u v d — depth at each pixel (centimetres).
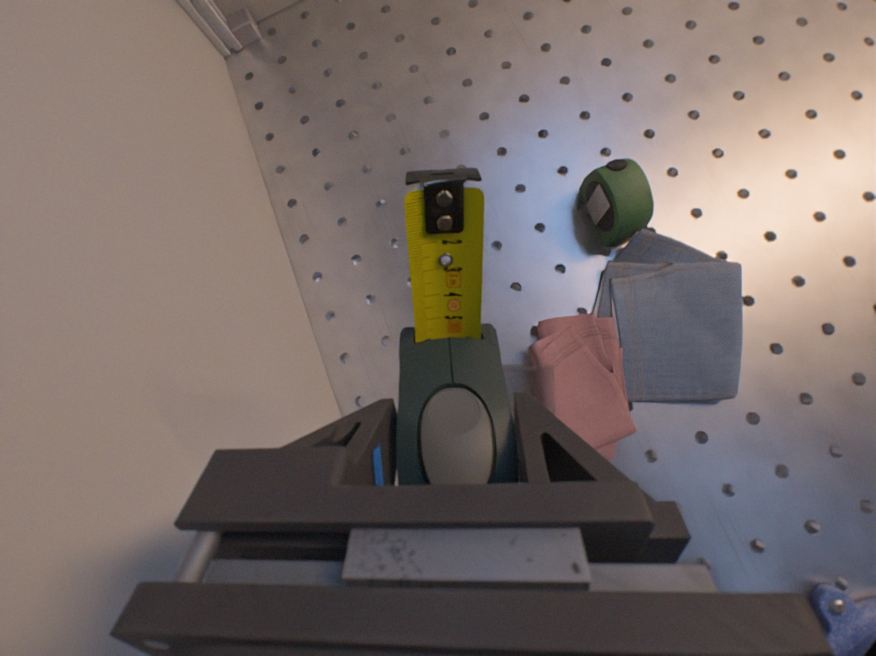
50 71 21.8
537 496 6.8
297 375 36.3
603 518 6.3
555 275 41.2
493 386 12.3
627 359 38.0
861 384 35.5
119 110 26.5
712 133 40.9
